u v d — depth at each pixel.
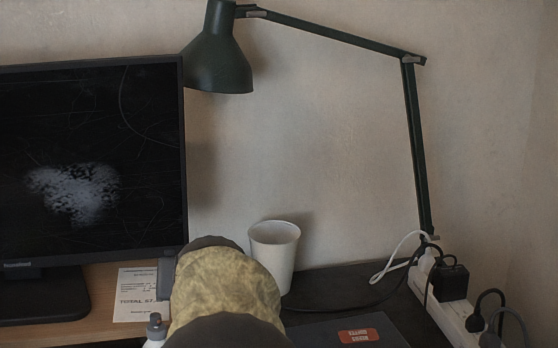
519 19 1.382
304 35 1.301
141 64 1.071
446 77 1.393
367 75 1.355
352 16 1.307
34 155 1.090
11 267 1.151
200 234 1.399
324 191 1.424
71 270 1.240
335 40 1.317
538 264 1.481
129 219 1.159
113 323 1.136
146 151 1.122
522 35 1.396
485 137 1.461
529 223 1.503
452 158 1.462
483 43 1.384
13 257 1.145
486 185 1.504
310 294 1.381
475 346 1.182
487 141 1.466
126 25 1.225
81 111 1.080
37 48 1.205
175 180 1.149
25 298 1.164
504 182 1.512
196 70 1.152
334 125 1.378
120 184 1.134
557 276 1.418
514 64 1.416
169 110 1.105
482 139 1.461
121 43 1.234
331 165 1.407
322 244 1.467
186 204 1.169
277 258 1.327
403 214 1.484
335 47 1.322
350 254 1.491
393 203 1.469
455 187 1.489
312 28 1.225
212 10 1.165
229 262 0.580
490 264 1.583
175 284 0.588
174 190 1.155
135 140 1.112
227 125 1.331
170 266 0.907
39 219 1.130
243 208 1.399
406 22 1.334
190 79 1.155
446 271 1.279
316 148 1.387
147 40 1.242
